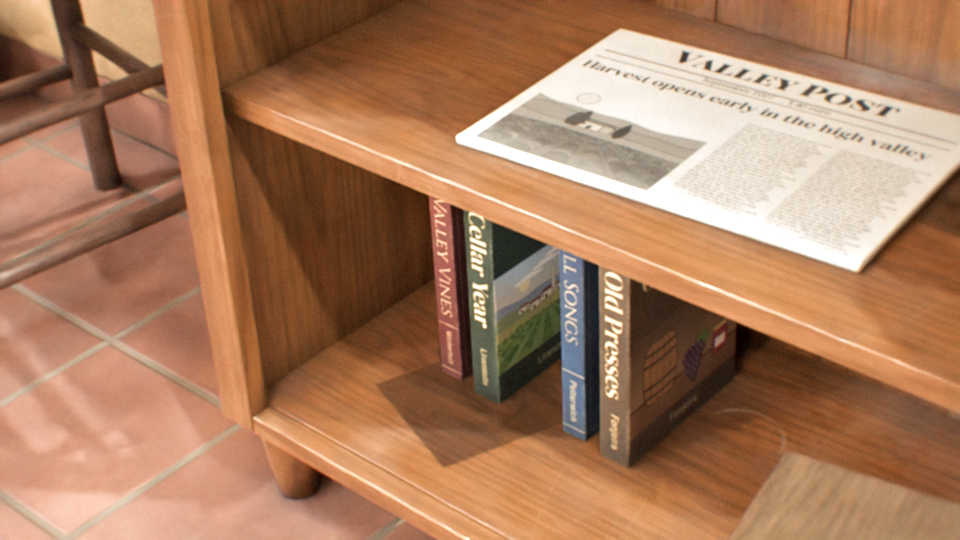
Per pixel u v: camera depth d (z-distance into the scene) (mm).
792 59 1136
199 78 1098
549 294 1255
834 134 1028
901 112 1048
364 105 1109
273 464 1314
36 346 1543
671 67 1122
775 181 981
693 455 1190
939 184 971
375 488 1179
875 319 864
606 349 1138
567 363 1182
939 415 1216
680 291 916
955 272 898
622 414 1158
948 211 953
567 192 995
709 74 1109
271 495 1341
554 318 1272
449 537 1140
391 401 1265
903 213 942
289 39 1180
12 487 1366
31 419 1445
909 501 644
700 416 1229
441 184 1020
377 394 1273
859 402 1234
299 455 1233
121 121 1893
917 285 889
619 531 1125
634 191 980
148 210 1440
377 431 1233
